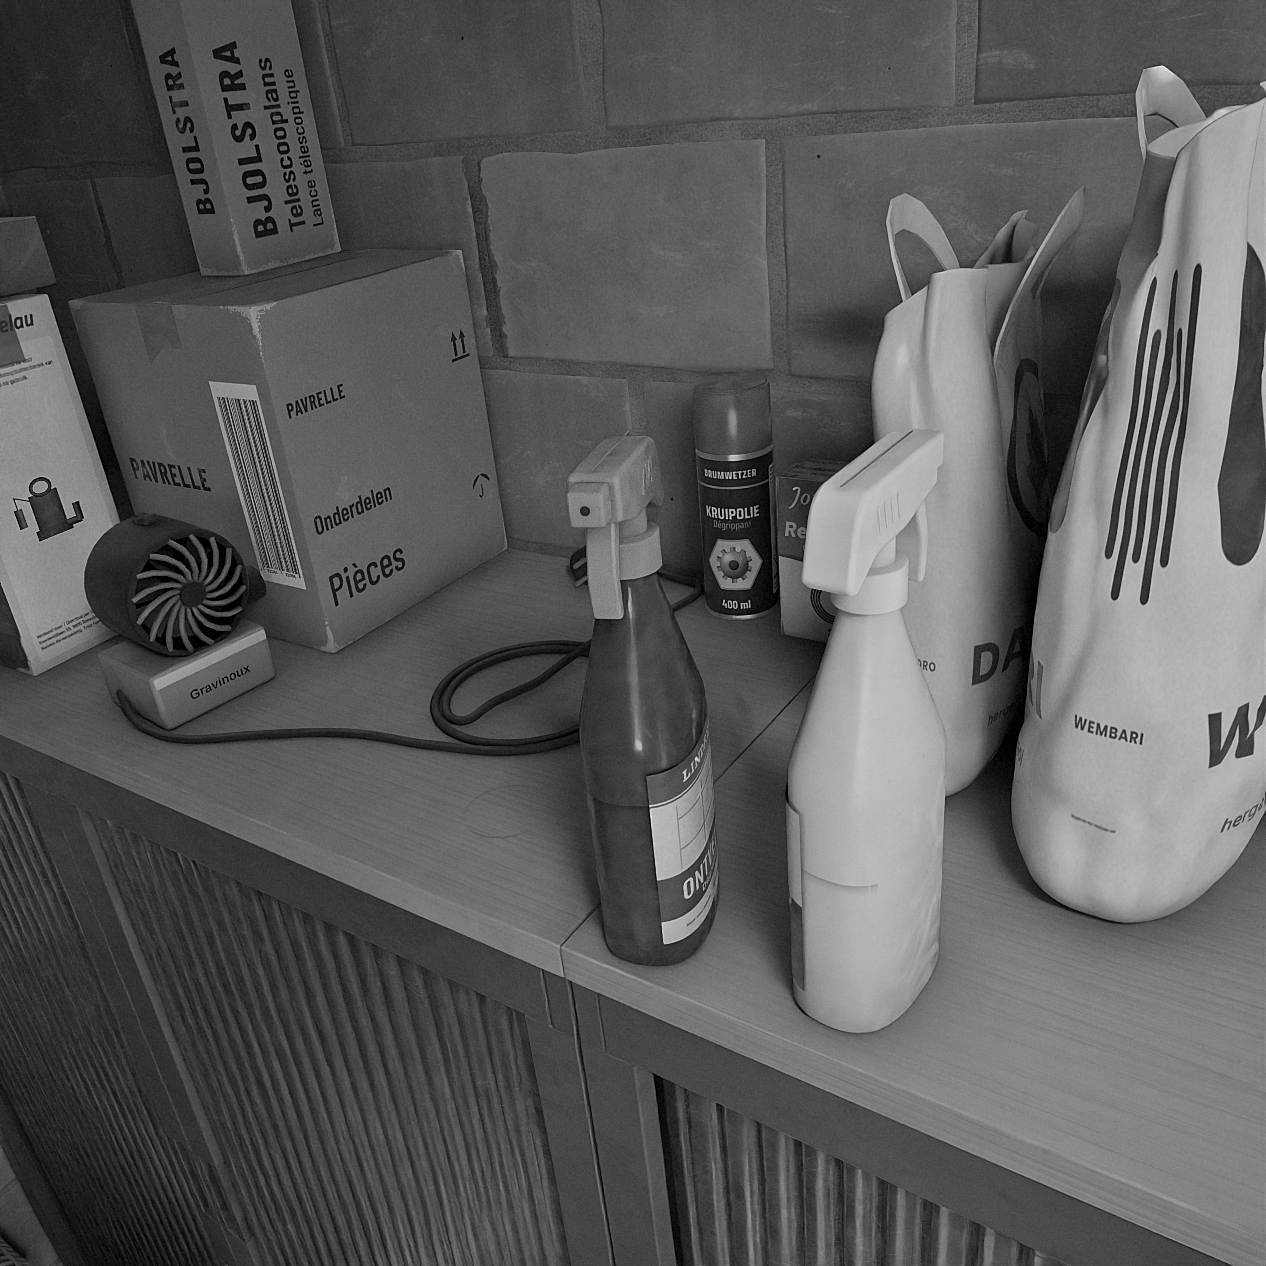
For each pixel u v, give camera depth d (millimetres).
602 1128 682
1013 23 733
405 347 979
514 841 708
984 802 699
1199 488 457
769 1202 652
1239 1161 465
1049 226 773
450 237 1071
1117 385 453
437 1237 946
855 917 509
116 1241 1602
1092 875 571
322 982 857
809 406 936
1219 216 398
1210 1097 494
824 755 488
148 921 1002
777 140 855
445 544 1068
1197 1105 491
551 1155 732
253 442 903
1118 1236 482
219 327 864
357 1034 862
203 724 881
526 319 1061
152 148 1251
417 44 997
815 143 838
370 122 1064
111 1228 1588
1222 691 504
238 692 913
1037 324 688
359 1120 938
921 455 467
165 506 1011
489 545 1125
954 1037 537
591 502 463
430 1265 983
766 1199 653
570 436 1094
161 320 899
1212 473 452
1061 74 730
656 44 874
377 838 724
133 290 979
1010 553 624
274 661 970
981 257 729
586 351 1038
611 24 888
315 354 897
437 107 1014
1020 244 716
